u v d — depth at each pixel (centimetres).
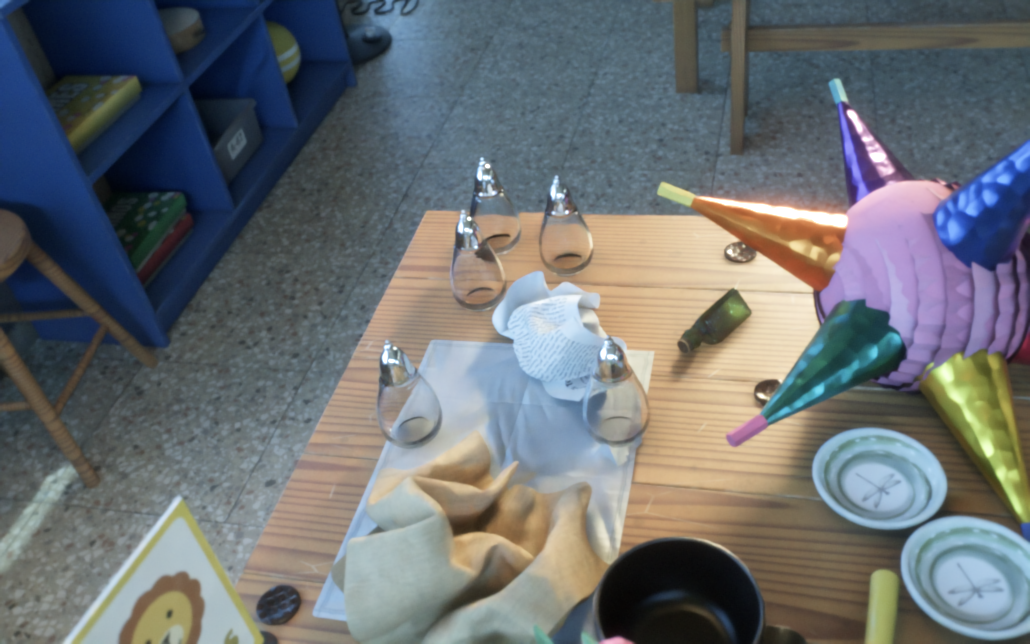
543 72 297.6
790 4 311.8
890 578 65.8
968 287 71.2
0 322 202.0
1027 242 76.5
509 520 74.2
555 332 83.6
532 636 63.2
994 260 70.7
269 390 202.9
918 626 65.4
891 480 73.7
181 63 226.9
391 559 65.6
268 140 267.9
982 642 64.0
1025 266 73.2
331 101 297.0
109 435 198.6
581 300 88.8
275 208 257.3
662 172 246.7
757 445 79.1
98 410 204.9
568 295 88.1
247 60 259.6
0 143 186.7
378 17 346.8
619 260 100.2
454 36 326.1
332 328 215.8
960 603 65.4
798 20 302.4
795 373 72.3
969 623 64.0
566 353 84.0
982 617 64.3
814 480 73.0
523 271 100.8
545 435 82.8
